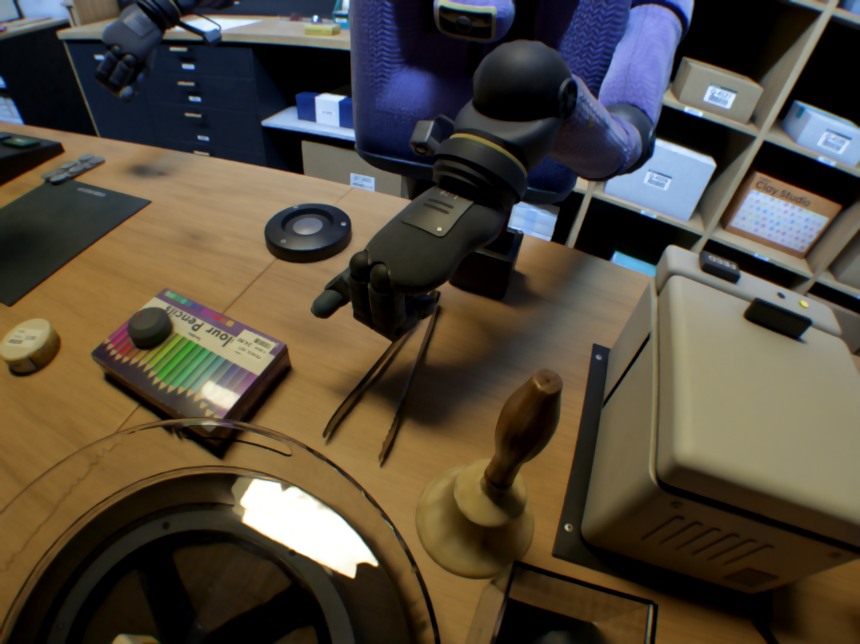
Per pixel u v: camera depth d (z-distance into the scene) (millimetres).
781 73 1001
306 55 1868
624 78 462
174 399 292
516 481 242
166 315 329
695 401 191
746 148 1164
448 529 252
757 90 1032
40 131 705
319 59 1874
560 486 301
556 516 285
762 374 207
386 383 353
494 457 211
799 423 185
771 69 1070
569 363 381
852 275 1249
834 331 243
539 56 236
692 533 208
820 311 254
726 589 245
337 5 1502
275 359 328
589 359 386
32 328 332
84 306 384
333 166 1871
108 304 388
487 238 264
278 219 468
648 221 1846
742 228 1382
